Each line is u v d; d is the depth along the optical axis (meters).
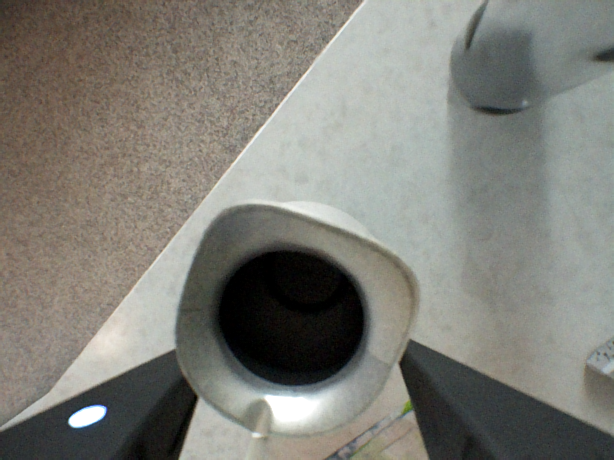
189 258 0.124
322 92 0.110
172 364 0.070
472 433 0.051
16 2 0.656
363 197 0.115
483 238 0.114
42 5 0.653
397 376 0.127
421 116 0.108
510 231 0.113
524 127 0.107
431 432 0.067
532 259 0.114
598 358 0.115
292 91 0.111
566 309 0.117
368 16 0.104
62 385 0.140
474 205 0.112
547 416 0.054
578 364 0.120
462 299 0.119
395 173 0.113
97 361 0.136
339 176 0.114
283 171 0.115
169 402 0.058
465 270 0.117
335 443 0.134
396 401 0.129
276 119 0.112
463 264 0.116
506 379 0.123
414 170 0.112
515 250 0.114
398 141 0.111
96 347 0.135
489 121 0.107
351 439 0.133
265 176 0.116
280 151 0.114
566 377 0.121
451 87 0.106
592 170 0.107
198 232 0.122
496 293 0.117
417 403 0.076
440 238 0.115
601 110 0.104
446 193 0.112
